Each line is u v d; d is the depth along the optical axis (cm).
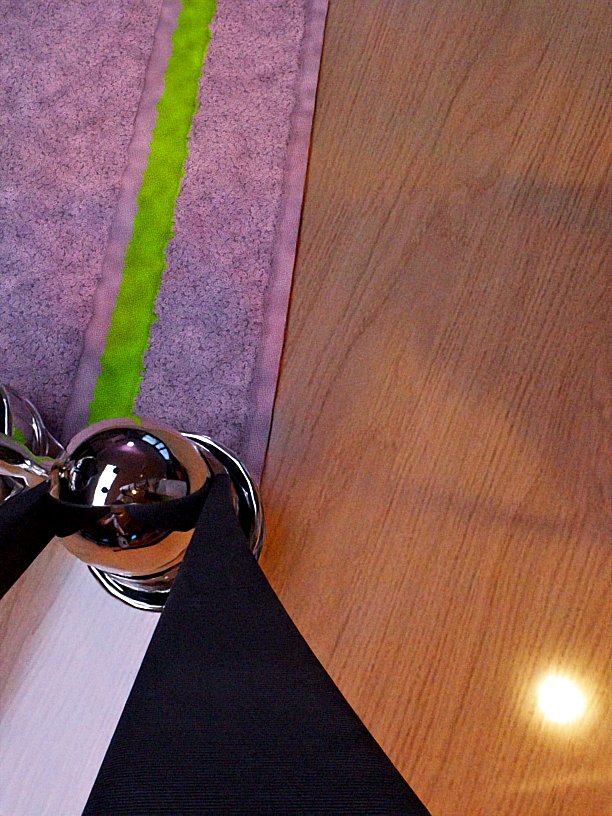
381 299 27.2
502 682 22.7
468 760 22.0
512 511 24.5
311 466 25.0
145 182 28.5
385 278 27.5
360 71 30.8
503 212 28.4
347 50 31.1
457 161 29.2
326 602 23.5
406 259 27.7
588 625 23.2
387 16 31.8
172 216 28.0
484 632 23.2
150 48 30.8
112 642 23.2
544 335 26.6
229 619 9.6
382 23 31.6
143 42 30.9
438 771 21.9
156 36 31.0
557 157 29.2
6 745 22.2
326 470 25.0
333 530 24.3
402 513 24.5
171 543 14.8
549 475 24.9
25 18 31.4
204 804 6.2
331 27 31.6
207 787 6.4
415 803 6.3
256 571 11.2
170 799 6.2
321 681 8.1
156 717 7.4
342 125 29.8
